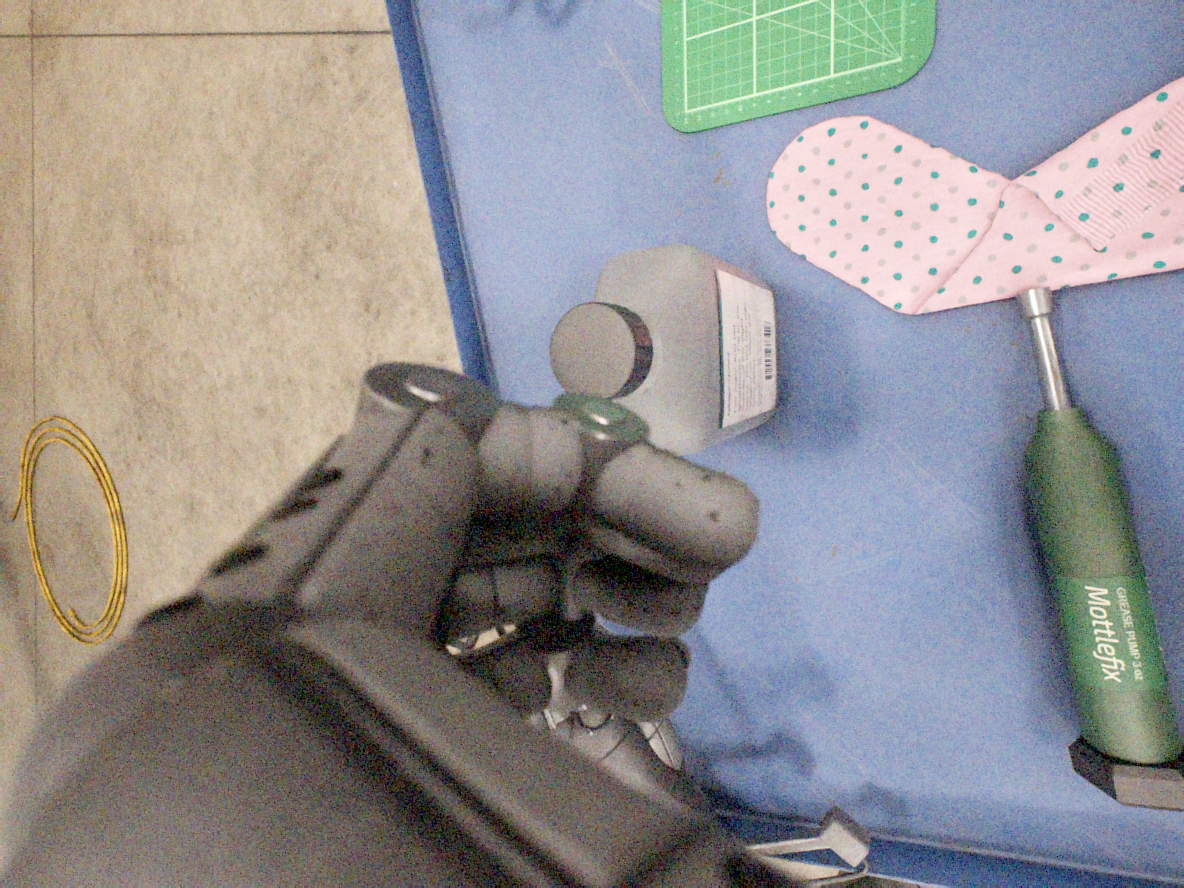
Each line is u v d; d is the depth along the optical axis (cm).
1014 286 34.2
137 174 239.6
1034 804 37.3
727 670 46.4
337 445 6.7
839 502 41.2
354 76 176.4
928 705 39.7
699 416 27.8
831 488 41.3
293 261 198.2
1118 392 33.4
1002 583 37.0
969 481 37.3
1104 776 31.8
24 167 288.1
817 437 41.4
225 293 218.6
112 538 282.1
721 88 42.0
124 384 261.8
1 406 331.6
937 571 38.7
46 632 332.6
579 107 47.8
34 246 291.4
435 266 168.5
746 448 43.9
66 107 262.2
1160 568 33.3
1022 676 37.0
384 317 180.3
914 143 36.7
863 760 42.1
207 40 208.8
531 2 48.9
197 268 225.7
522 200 51.2
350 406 191.7
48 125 272.0
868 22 37.3
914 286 37.5
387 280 178.1
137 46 230.4
